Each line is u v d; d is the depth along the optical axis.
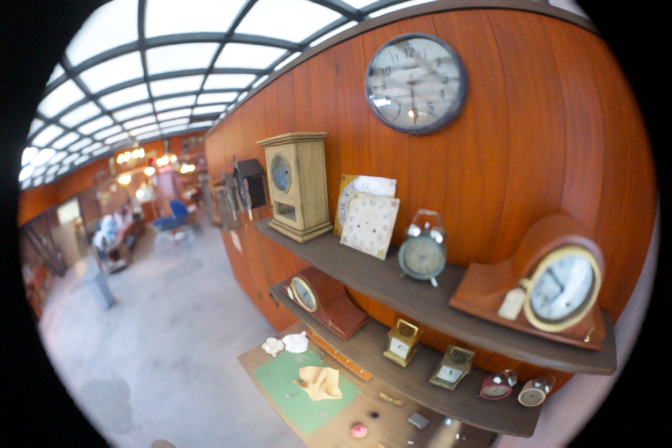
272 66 2.352
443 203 0.434
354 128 0.552
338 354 0.953
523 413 0.186
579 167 0.172
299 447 0.804
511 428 0.164
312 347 1.014
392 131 0.472
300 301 0.780
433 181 0.437
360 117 0.525
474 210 0.382
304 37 1.753
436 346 0.543
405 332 0.516
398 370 0.500
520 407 0.214
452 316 0.301
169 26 0.707
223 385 1.276
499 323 0.253
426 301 0.350
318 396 0.670
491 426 0.211
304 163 0.585
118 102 1.404
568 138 0.176
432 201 0.453
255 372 0.818
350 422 0.573
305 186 0.607
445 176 0.412
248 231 1.567
